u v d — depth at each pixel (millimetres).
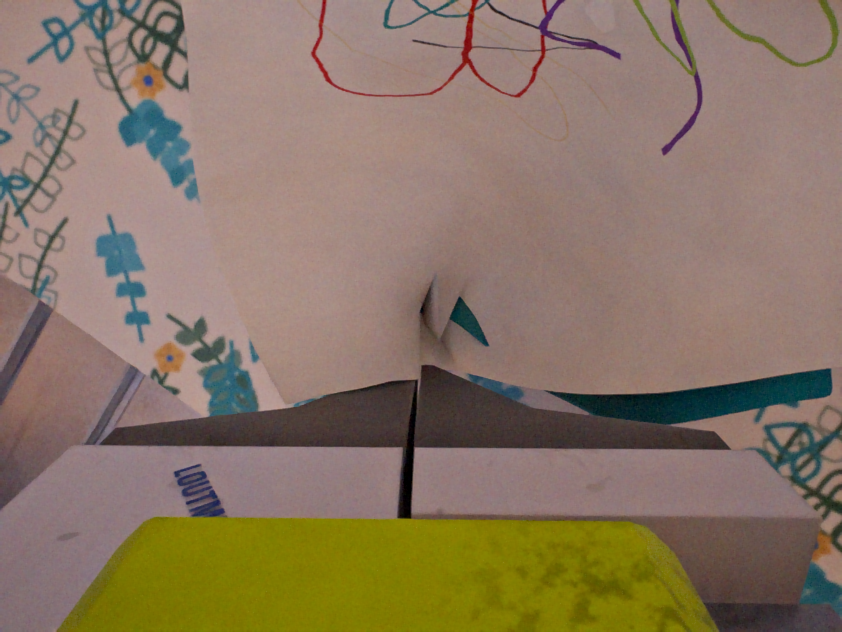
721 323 195
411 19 202
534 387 148
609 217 171
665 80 201
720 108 210
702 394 231
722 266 201
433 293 121
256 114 157
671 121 199
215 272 258
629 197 181
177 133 251
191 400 269
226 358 263
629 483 55
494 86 174
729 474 56
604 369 160
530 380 147
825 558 241
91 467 58
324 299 102
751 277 207
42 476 57
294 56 187
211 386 266
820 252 216
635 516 51
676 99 202
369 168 129
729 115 211
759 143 213
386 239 114
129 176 257
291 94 167
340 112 155
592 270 159
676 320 183
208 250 257
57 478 57
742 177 210
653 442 67
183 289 261
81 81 253
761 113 213
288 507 52
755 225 210
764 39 205
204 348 264
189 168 252
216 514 51
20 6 252
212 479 56
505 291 137
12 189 265
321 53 189
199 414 271
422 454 60
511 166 150
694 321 188
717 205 205
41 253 268
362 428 70
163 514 51
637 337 169
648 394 229
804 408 233
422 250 116
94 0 247
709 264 198
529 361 146
